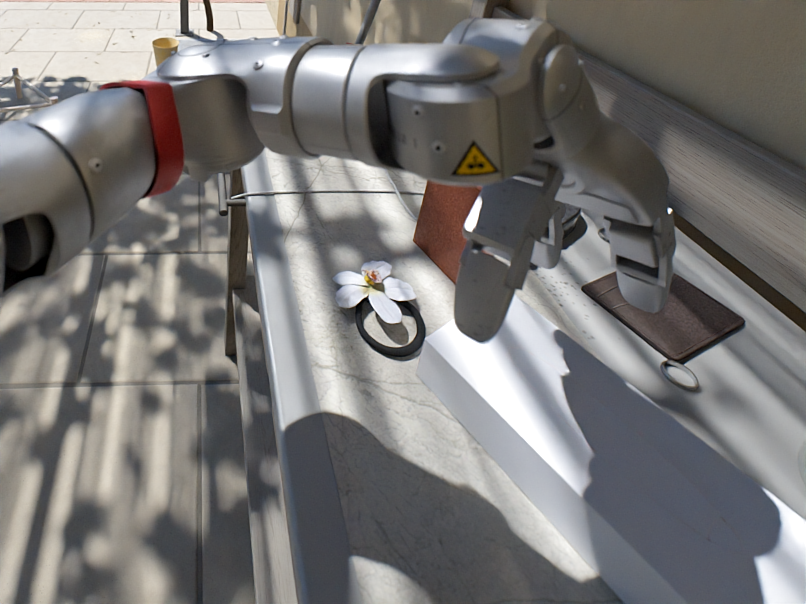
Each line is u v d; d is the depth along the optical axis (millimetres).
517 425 301
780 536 254
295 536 284
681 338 394
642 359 384
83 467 1024
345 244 487
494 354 342
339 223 514
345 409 345
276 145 248
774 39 473
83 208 196
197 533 930
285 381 364
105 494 982
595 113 224
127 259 1533
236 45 272
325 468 314
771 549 249
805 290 422
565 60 207
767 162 451
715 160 496
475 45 221
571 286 447
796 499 303
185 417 1115
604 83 631
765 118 481
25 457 1039
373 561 273
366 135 210
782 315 422
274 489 794
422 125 193
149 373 1206
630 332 405
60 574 875
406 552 276
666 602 240
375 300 410
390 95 206
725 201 486
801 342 399
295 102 232
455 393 337
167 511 958
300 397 354
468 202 416
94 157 205
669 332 399
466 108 182
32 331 1305
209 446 1062
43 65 2840
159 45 2879
